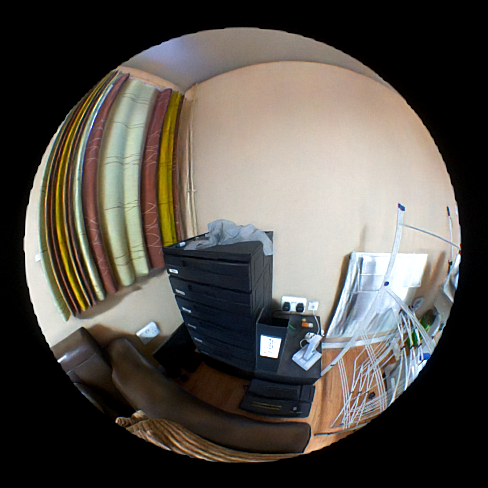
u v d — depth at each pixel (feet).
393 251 0.873
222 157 2.263
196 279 1.452
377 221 1.514
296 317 2.284
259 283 1.498
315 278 2.215
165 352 1.769
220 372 2.204
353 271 1.679
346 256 1.902
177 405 0.532
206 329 1.701
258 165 2.081
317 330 1.847
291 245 2.246
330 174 1.680
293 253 2.267
